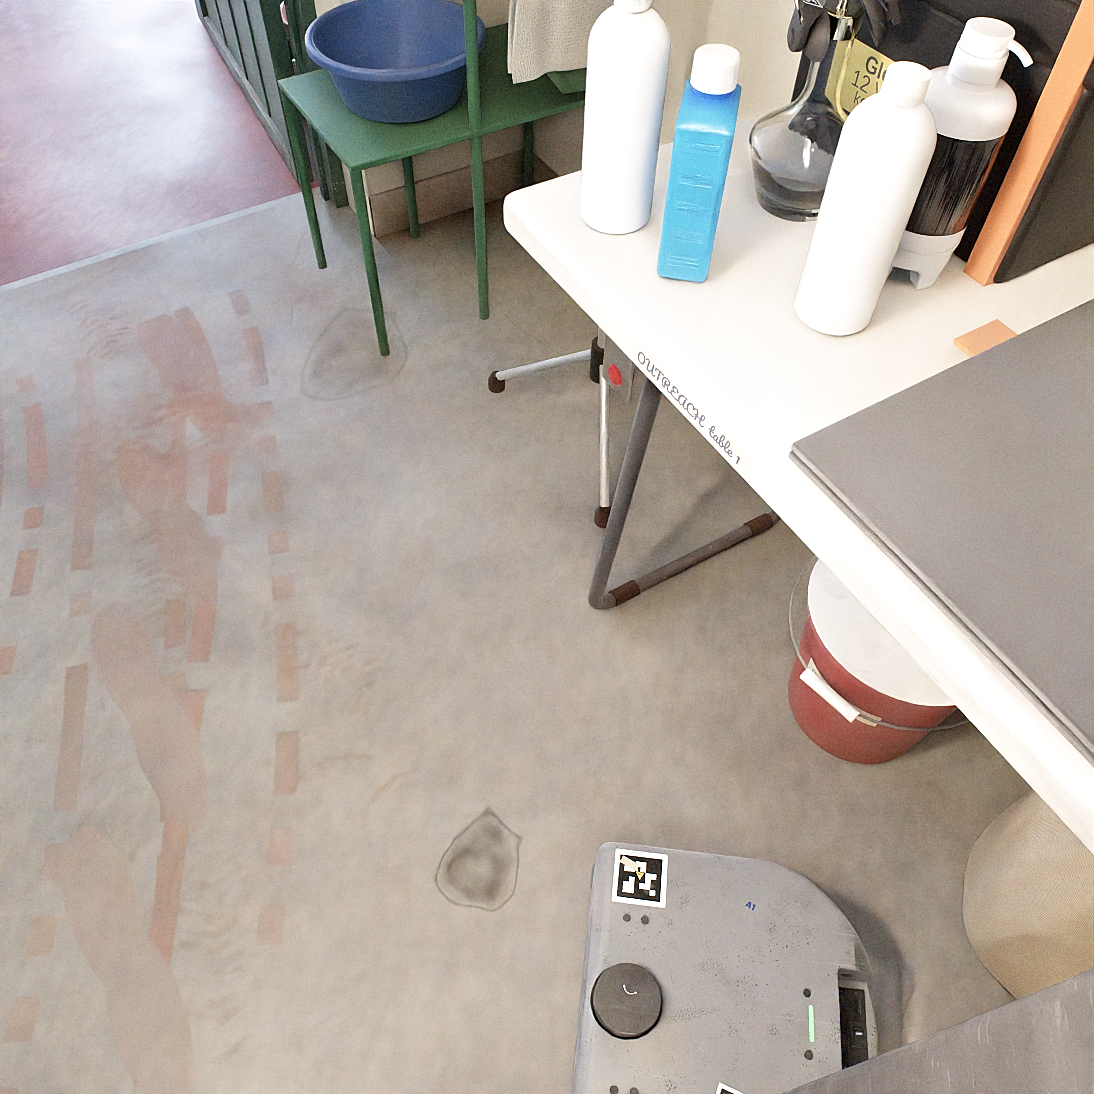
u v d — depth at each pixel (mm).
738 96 654
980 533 573
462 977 1086
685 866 1011
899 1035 1051
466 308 1836
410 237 1979
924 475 602
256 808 1208
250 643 1360
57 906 1124
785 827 1203
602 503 1484
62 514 1503
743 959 952
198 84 2393
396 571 1444
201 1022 1049
